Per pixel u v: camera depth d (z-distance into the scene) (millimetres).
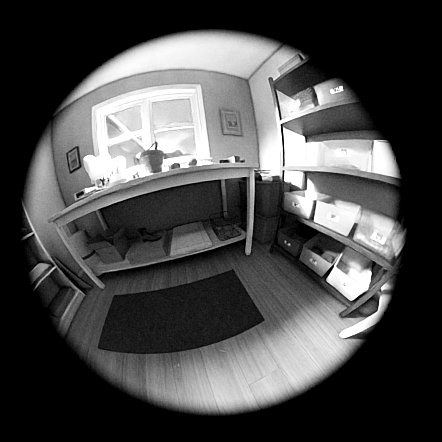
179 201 1210
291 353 217
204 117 863
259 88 658
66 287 373
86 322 285
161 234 976
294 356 196
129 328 386
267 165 1188
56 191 461
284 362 189
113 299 564
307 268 564
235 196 1413
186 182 577
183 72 500
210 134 986
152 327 430
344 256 457
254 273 796
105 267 673
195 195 1242
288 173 929
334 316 266
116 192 456
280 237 841
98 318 366
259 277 749
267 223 980
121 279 792
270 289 628
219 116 907
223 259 1011
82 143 488
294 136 676
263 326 409
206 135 968
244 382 150
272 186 811
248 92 797
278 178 816
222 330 430
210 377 191
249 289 670
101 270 631
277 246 865
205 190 1255
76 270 649
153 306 576
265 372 173
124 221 1063
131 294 647
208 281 786
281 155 580
